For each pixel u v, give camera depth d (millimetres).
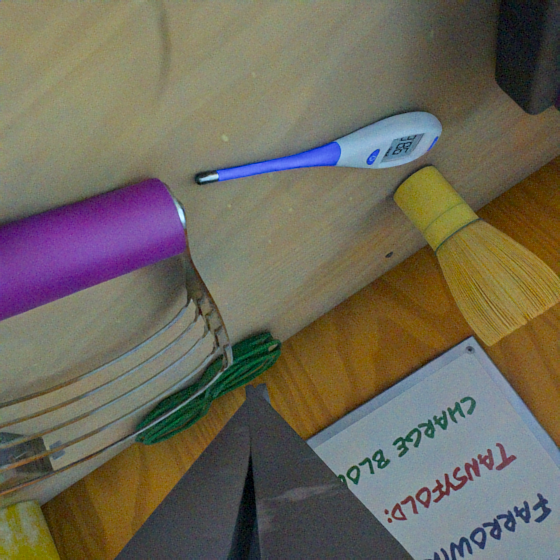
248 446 83
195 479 76
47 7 108
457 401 403
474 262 260
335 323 458
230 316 334
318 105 189
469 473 389
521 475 377
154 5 121
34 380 259
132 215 152
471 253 291
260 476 74
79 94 131
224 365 238
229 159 188
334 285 401
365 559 56
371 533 59
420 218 286
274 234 263
